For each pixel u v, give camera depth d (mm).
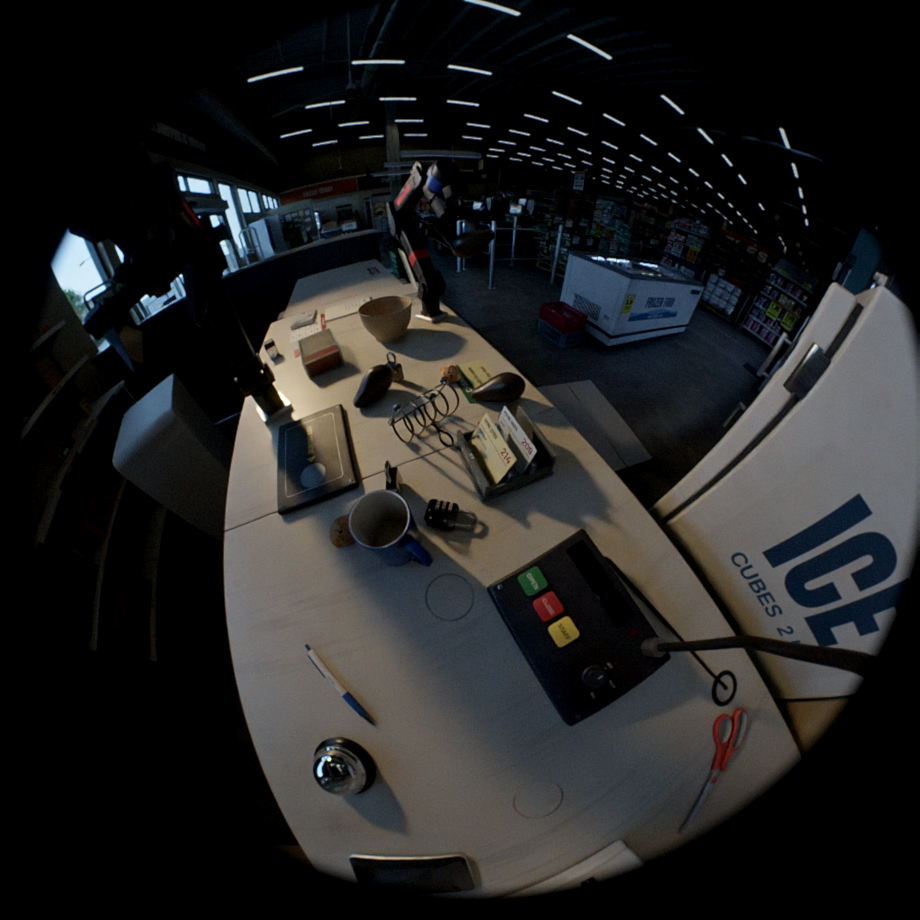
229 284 1172
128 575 622
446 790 149
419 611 305
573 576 296
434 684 244
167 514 1131
